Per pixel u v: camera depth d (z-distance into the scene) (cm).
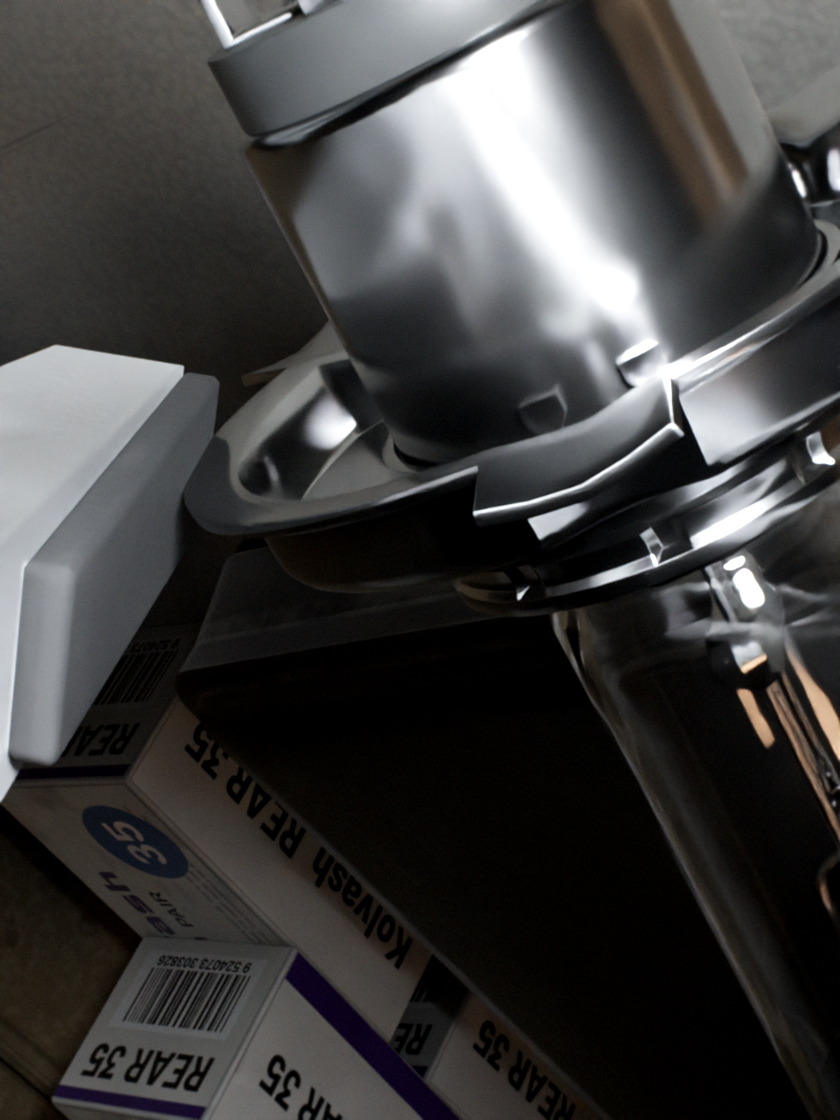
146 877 44.8
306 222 9.3
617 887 27.7
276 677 28.4
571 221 8.9
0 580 7.6
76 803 43.4
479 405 9.3
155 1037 44.6
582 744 25.3
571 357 9.1
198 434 10.5
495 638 25.3
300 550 9.5
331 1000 44.8
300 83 8.9
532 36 8.6
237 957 45.0
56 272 37.2
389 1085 45.9
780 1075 29.9
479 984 31.9
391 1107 45.9
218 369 37.3
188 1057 43.5
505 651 25.2
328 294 9.6
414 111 8.7
